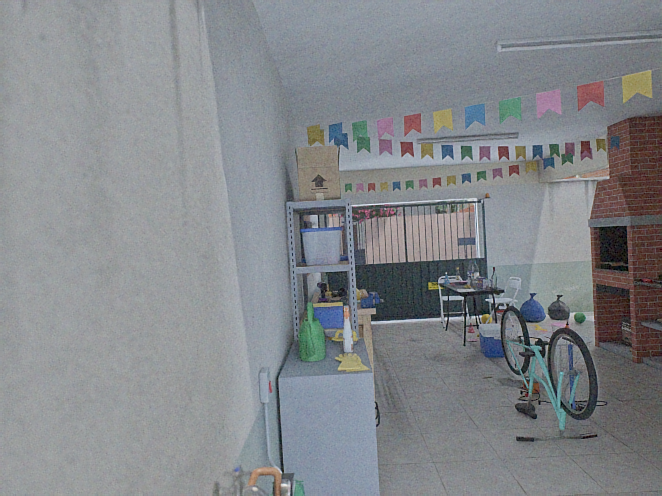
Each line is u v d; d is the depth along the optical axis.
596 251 5.622
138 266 0.772
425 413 3.896
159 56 0.924
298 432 2.162
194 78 1.155
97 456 0.614
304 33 2.539
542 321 7.373
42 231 0.526
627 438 3.241
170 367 0.888
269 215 2.309
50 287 0.535
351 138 5.321
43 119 0.540
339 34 2.577
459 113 4.465
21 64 0.507
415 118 3.180
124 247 0.726
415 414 3.886
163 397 0.846
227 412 1.290
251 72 2.013
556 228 7.931
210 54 1.326
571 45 2.779
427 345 6.235
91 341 0.616
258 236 1.955
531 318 7.302
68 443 0.553
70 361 0.566
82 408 0.586
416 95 3.801
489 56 3.033
